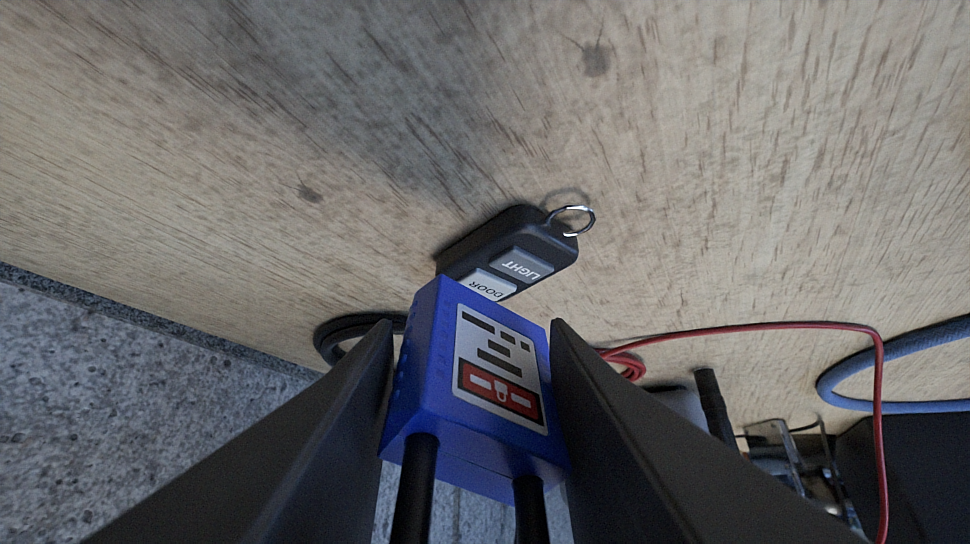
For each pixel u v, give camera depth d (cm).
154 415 21.0
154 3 8.8
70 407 18.4
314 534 5.8
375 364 8.6
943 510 37.2
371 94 10.7
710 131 11.7
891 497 41.2
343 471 6.8
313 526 5.7
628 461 5.8
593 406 7.2
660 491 5.0
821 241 16.3
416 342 9.3
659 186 13.6
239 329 23.7
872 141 12.0
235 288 19.6
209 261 17.6
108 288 19.6
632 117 11.3
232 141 12.0
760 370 30.1
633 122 11.5
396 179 13.4
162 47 9.7
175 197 14.1
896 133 11.8
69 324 19.1
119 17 9.1
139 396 20.7
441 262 16.3
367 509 8.2
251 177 13.3
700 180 13.4
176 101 10.9
